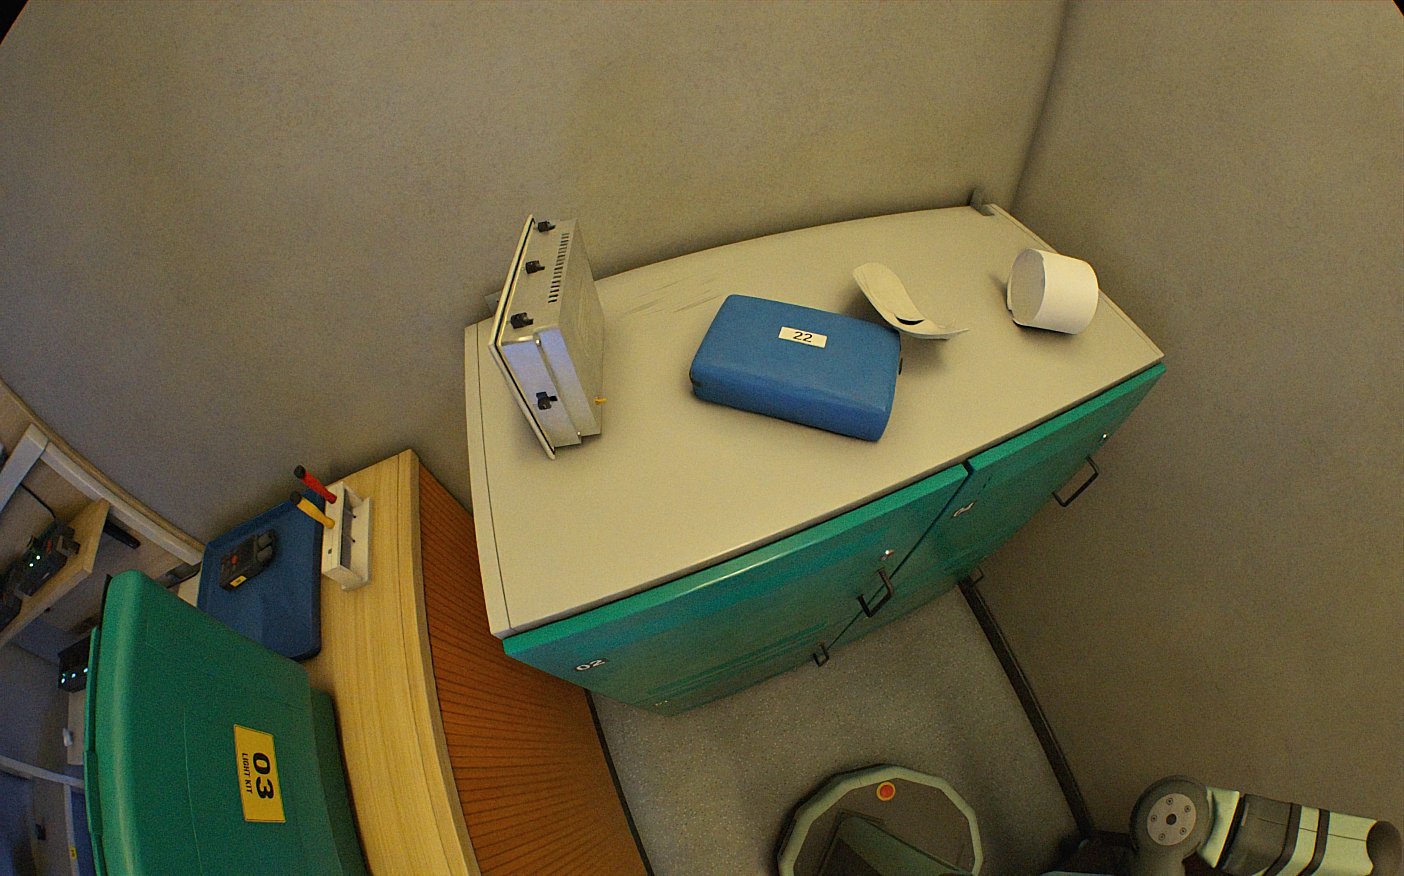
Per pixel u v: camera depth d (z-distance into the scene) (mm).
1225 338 429
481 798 504
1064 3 391
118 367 320
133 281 272
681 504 422
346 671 507
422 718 479
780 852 920
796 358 431
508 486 443
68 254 175
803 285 582
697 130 500
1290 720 333
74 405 287
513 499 434
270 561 597
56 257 161
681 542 403
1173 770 611
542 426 425
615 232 582
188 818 143
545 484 442
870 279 530
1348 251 179
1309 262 247
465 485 863
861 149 586
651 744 1244
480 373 533
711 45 411
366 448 684
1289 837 128
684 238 628
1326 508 296
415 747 458
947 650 1327
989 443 443
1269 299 332
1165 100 350
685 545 401
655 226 596
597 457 455
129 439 396
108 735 110
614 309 576
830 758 1190
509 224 513
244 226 335
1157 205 460
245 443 546
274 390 515
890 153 603
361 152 357
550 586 386
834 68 469
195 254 314
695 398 487
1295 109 163
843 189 639
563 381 390
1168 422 585
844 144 573
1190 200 399
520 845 525
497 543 410
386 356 576
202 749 194
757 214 634
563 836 668
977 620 1365
